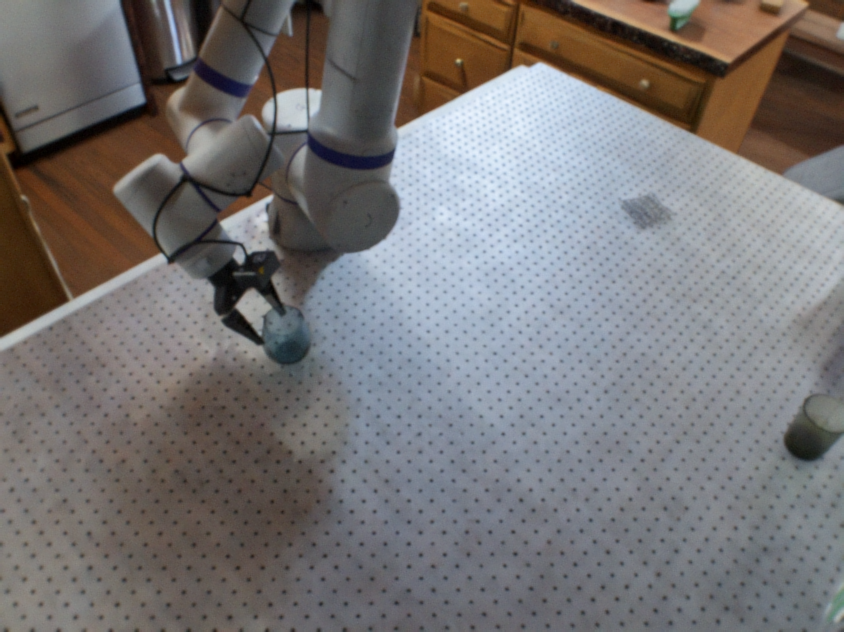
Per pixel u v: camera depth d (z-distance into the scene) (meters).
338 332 1.326
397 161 1.712
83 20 2.811
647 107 2.278
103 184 2.965
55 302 2.040
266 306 1.362
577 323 1.372
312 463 1.132
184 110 1.162
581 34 2.288
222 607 0.969
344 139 1.152
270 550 1.029
